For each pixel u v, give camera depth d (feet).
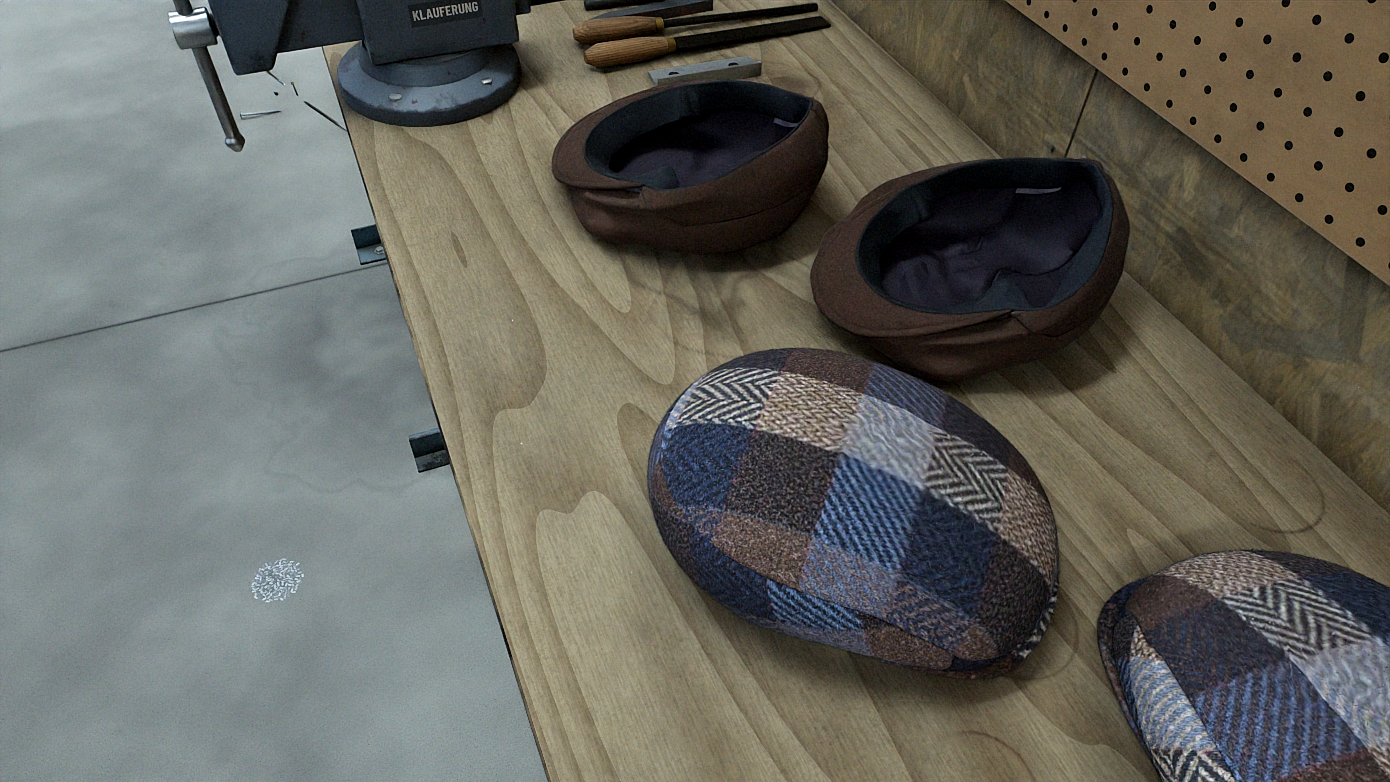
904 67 3.499
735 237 2.630
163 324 6.636
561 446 2.239
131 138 8.150
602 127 2.889
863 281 2.444
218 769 4.591
